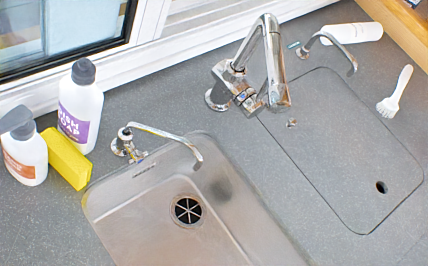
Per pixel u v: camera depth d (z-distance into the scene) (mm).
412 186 956
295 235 791
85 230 673
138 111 822
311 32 1130
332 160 919
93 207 801
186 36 842
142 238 880
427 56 1182
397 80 1142
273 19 659
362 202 885
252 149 863
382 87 1106
